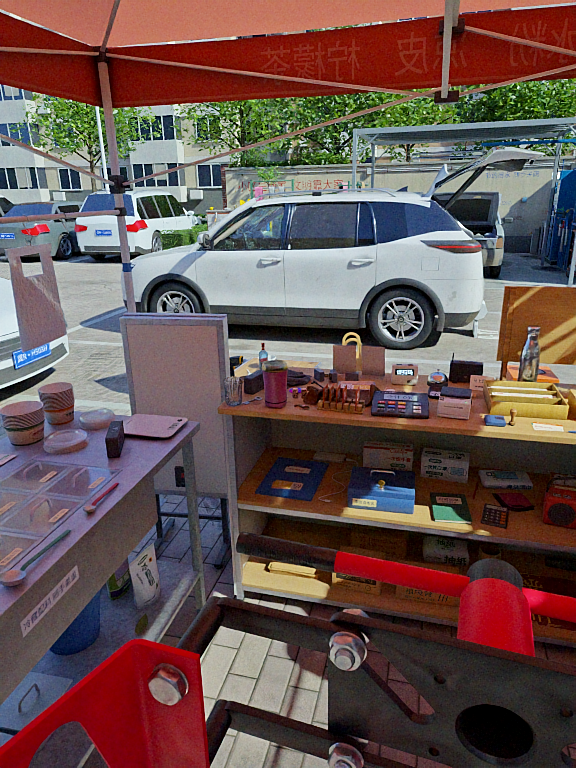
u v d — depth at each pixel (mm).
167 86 2389
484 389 2103
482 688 592
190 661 564
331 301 5971
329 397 2051
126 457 1773
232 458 2133
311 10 2028
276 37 2218
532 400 1966
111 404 4583
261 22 2130
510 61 2044
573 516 1938
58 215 2163
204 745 600
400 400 2004
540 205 13720
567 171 11276
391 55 2135
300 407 2042
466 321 5730
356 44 2156
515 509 2071
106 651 1843
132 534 1635
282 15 2071
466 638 696
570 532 1950
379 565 856
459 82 2101
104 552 1496
